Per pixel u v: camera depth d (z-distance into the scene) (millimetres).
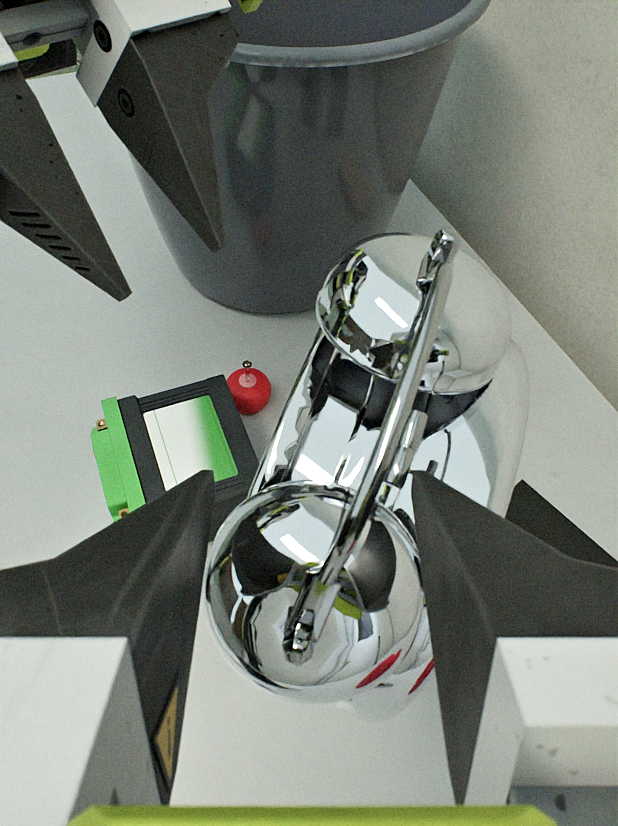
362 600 122
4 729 62
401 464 131
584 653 70
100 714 63
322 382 158
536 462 542
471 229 770
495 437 147
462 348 140
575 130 583
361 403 162
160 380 562
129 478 428
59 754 60
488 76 659
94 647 71
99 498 495
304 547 122
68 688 66
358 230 525
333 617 123
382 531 127
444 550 100
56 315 595
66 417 534
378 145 448
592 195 590
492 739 74
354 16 585
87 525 481
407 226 703
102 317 598
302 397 155
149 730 81
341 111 406
